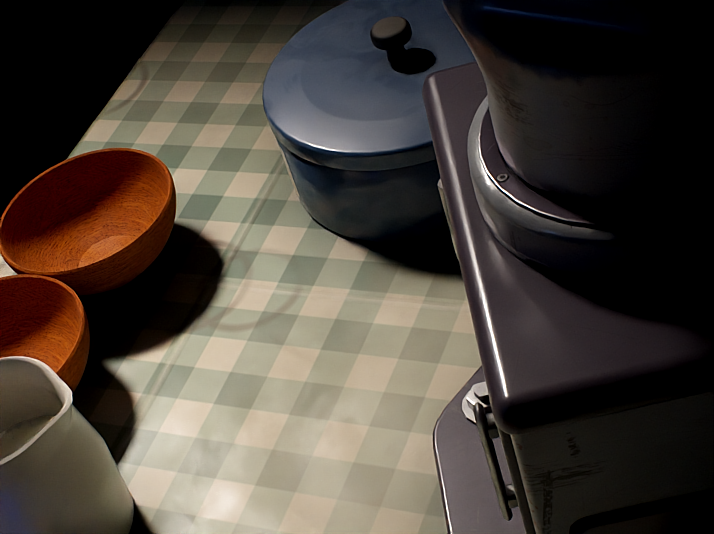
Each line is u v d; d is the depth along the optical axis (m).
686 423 0.449
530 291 0.467
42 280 0.809
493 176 0.477
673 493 0.475
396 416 0.730
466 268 0.487
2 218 0.862
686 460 0.463
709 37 0.403
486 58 0.443
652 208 0.445
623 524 0.480
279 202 0.890
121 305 0.854
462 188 0.516
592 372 0.434
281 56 0.874
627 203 0.446
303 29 0.891
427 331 0.770
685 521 0.482
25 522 0.657
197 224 0.895
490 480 0.624
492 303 0.468
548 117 0.433
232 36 1.055
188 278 0.857
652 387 0.431
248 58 1.026
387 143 0.779
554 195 0.459
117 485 0.700
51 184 0.892
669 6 0.403
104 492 0.683
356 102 0.812
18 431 0.716
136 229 0.890
